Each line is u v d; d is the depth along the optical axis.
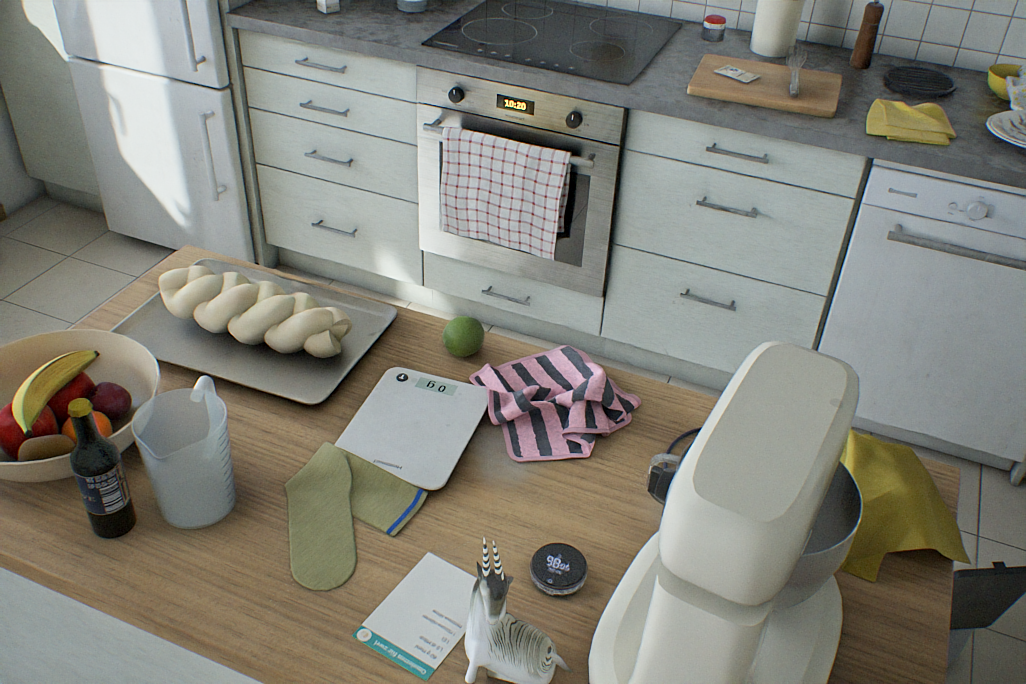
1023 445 2.514
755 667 0.968
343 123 2.840
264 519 1.229
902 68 2.549
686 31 2.768
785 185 2.398
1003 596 1.906
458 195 2.707
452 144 2.617
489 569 1.001
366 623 1.108
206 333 1.535
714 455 0.851
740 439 0.869
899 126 2.255
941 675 1.083
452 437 1.339
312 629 1.100
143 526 1.212
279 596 1.135
